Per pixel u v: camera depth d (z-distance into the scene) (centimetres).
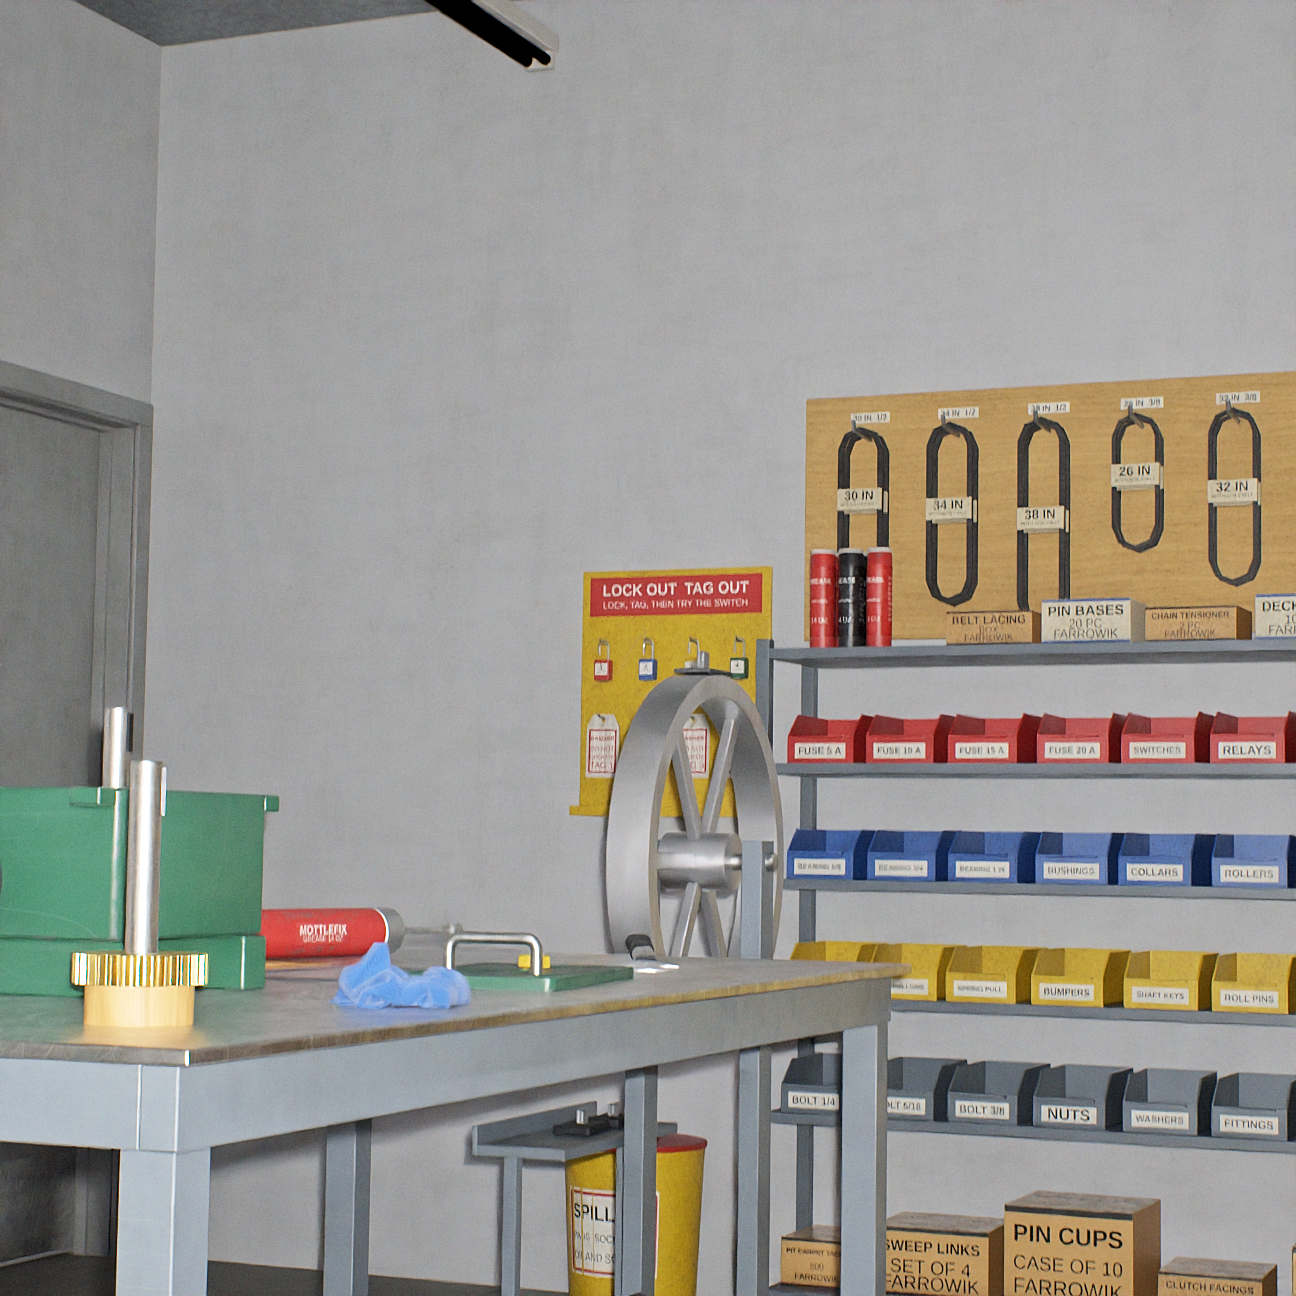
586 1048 228.0
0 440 597.1
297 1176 604.5
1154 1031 528.8
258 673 619.6
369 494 611.4
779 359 573.1
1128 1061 530.4
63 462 619.6
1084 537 540.7
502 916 589.0
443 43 613.3
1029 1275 507.0
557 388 594.1
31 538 607.4
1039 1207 507.2
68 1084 171.4
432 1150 591.2
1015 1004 508.2
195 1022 190.7
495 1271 582.6
